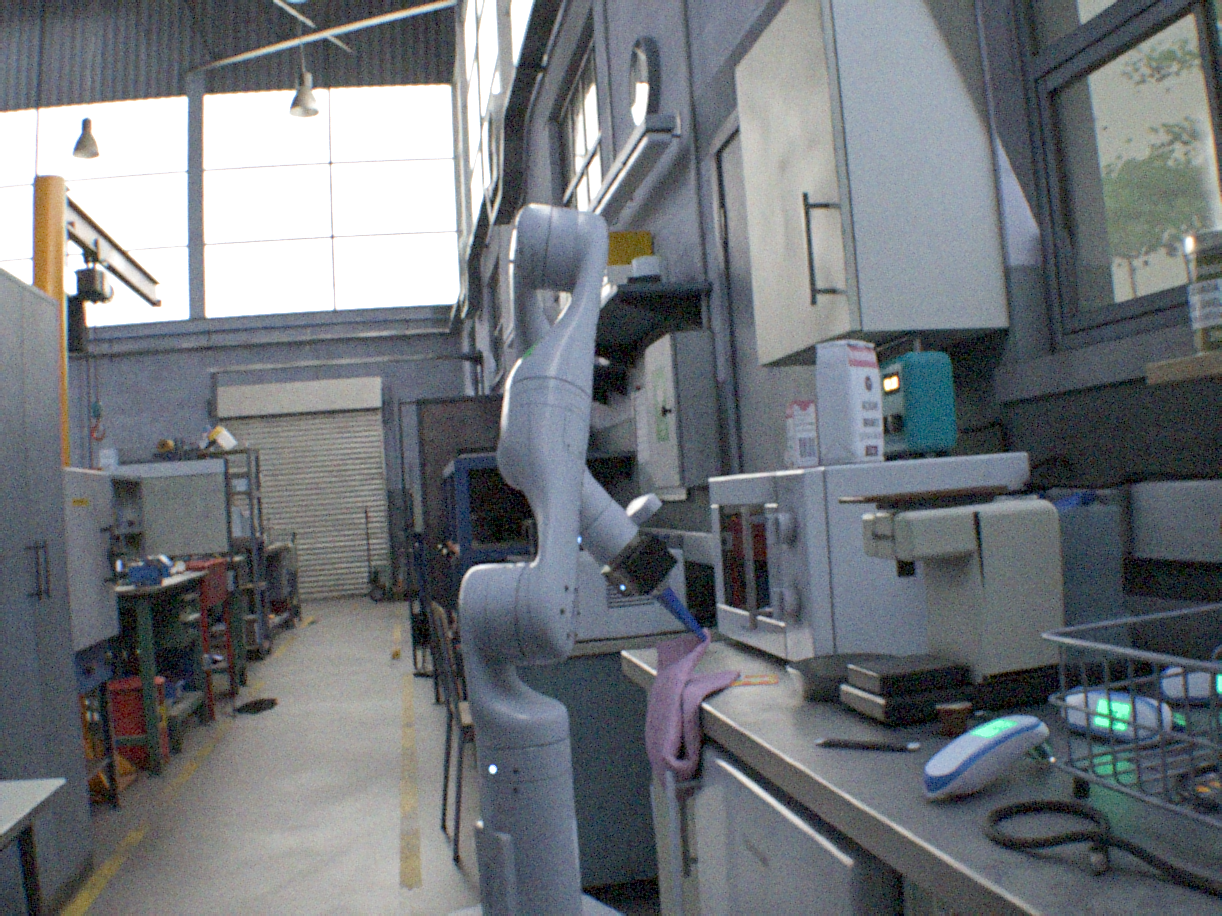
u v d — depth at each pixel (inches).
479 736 39.58
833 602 56.87
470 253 434.38
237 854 147.71
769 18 102.56
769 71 73.35
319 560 612.26
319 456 615.52
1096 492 53.17
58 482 139.76
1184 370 43.16
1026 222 65.48
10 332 122.50
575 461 42.53
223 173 613.86
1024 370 63.26
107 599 171.05
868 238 63.73
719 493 71.99
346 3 631.61
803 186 68.90
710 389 128.36
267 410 602.63
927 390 62.68
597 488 57.09
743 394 119.62
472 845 148.90
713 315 128.70
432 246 639.36
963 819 31.54
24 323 127.82
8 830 58.26
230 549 287.79
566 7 217.37
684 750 55.95
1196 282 42.93
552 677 122.85
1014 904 24.99
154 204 604.54
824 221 65.95
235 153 615.68
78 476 158.95
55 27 593.21
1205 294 42.50
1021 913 24.66
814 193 67.18
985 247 65.43
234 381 607.28
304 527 611.22
